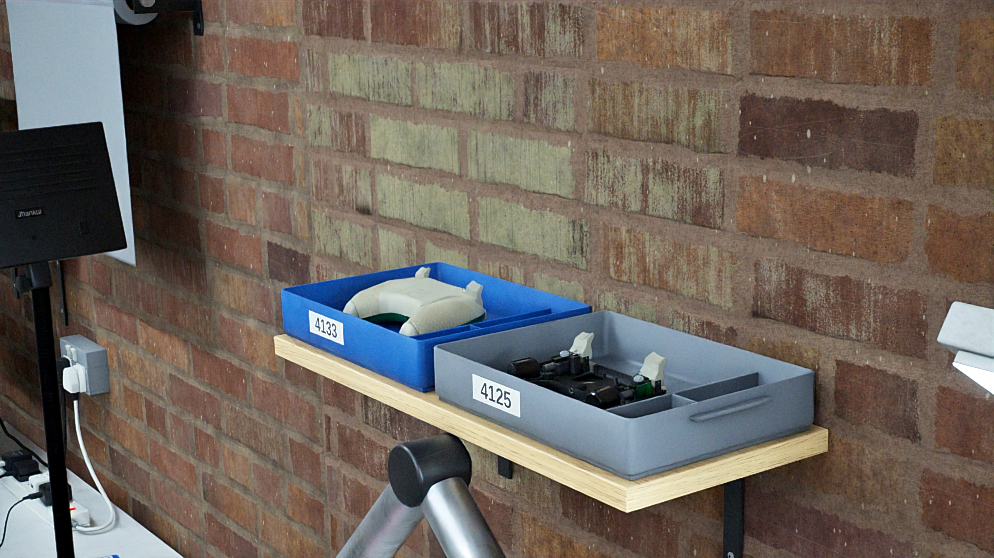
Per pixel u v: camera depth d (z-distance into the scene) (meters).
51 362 2.057
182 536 2.742
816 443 1.369
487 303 1.781
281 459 2.348
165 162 2.551
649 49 1.501
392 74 1.909
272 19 2.150
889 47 1.255
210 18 2.317
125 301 2.801
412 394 1.512
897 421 1.310
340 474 2.194
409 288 1.734
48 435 2.077
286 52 2.131
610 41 1.549
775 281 1.406
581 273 1.651
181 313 2.588
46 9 2.549
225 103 2.322
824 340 1.369
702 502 1.540
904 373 1.296
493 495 1.865
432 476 1.423
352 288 1.790
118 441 2.949
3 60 3.173
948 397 1.261
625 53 1.533
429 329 1.633
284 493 2.362
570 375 1.497
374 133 1.964
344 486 2.187
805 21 1.326
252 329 2.362
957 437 1.260
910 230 1.268
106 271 2.858
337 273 2.106
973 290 1.225
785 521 1.445
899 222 1.276
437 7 1.801
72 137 2.075
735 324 1.462
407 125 1.894
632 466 1.251
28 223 2.024
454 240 1.848
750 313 1.442
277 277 2.264
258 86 2.223
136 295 2.752
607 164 1.584
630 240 1.570
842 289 1.339
